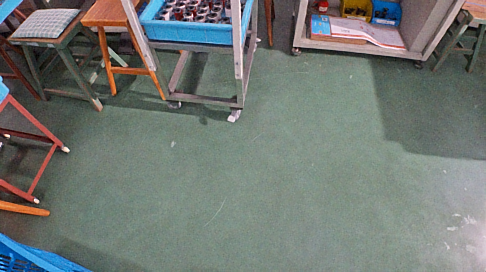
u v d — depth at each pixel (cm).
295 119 140.3
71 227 108.5
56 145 121.5
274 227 109.2
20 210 96.8
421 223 108.0
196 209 113.7
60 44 110.9
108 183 120.6
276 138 133.7
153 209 113.8
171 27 95.4
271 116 141.6
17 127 139.4
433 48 147.9
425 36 145.3
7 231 105.7
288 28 185.1
